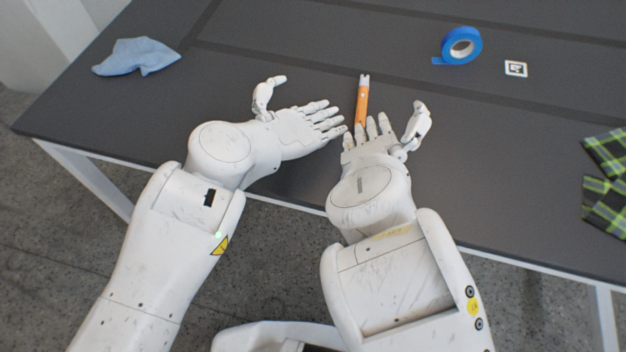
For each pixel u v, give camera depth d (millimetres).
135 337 297
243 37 815
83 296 1260
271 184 600
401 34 806
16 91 1834
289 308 1219
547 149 624
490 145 632
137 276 318
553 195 575
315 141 529
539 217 555
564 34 790
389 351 228
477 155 621
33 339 1187
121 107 706
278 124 509
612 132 638
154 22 855
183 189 361
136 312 304
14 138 1663
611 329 959
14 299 1261
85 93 730
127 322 299
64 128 680
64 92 733
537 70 731
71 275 1302
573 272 518
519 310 1196
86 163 828
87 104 713
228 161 390
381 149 426
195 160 387
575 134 640
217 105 702
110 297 311
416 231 248
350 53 775
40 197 1486
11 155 1609
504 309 1199
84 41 1535
